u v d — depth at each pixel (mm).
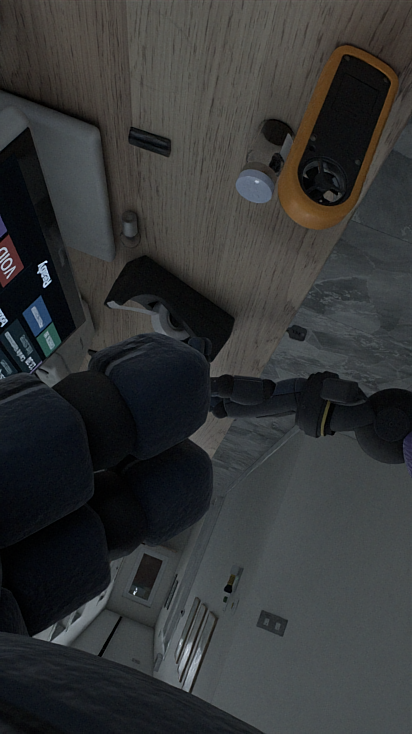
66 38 427
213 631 3835
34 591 83
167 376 85
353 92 343
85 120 505
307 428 573
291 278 619
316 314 2270
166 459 98
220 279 680
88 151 512
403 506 3235
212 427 1364
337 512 3209
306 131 330
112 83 452
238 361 904
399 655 3076
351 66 345
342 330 2311
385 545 3187
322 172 331
